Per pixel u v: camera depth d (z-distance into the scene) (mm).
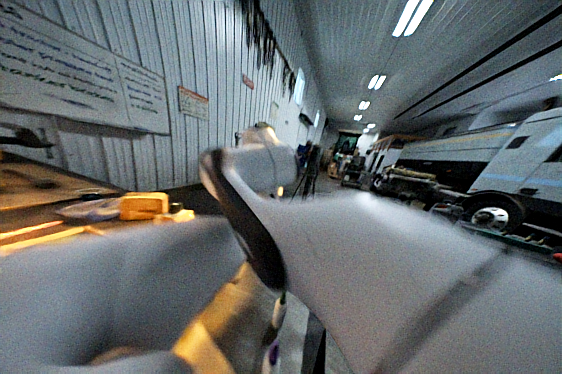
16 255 140
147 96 2218
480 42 5845
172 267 160
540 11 4981
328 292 87
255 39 3803
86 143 1929
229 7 3081
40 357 104
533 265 76
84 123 1884
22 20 1573
